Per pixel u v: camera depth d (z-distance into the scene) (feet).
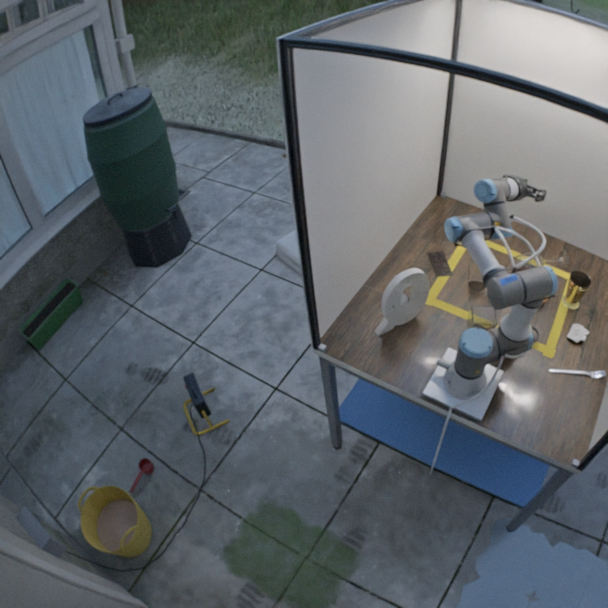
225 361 7.724
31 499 5.876
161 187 7.879
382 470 6.634
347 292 5.134
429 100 4.891
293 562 5.757
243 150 11.948
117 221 8.123
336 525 6.117
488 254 3.656
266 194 10.595
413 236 5.996
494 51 4.583
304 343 7.965
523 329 3.991
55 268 8.021
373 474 6.594
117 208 7.722
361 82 3.479
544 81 4.566
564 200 5.621
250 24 17.353
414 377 4.706
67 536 5.361
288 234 9.122
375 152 4.297
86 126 6.401
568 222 5.826
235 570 5.629
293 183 3.293
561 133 4.958
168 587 5.375
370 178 4.451
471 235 3.741
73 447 6.559
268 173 11.159
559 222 5.905
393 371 4.745
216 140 12.416
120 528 5.493
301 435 6.938
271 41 16.399
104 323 8.182
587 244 5.900
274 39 15.987
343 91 3.319
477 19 4.352
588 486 6.422
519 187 4.021
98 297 8.604
